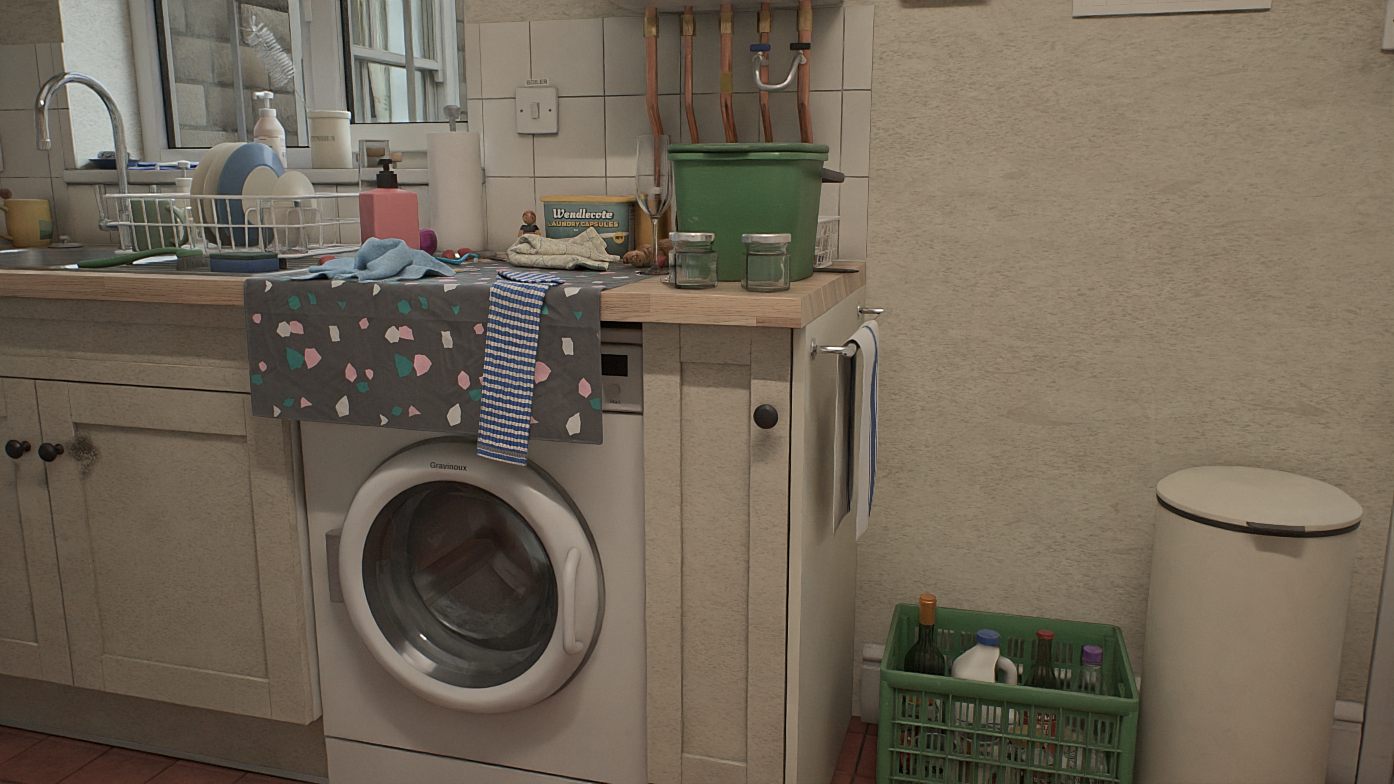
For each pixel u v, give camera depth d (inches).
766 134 75.87
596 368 58.11
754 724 61.58
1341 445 70.67
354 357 62.37
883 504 80.46
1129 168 71.08
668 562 61.14
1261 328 70.68
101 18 97.24
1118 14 69.32
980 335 75.98
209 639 72.59
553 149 82.20
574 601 61.03
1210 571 63.69
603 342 61.54
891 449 79.45
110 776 76.04
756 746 61.82
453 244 80.04
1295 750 64.08
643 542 62.66
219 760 77.40
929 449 78.63
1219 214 70.07
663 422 59.53
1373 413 69.75
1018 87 72.07
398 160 88.42
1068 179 72.30
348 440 67.22
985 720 74.85
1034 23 71.02
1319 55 66.71
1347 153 67.31
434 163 79.17
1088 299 73.43
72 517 73.59
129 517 72.52
